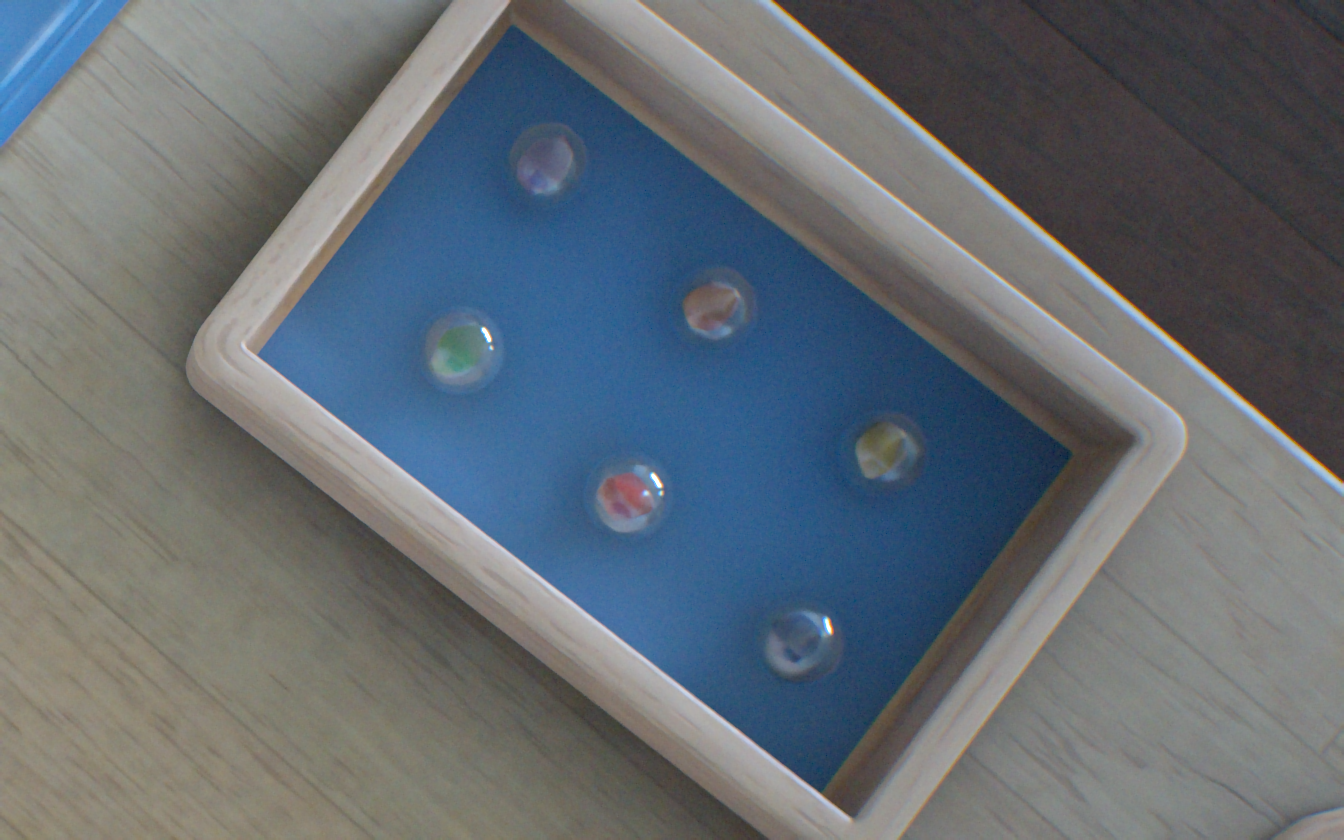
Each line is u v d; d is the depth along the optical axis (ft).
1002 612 1.626
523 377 1.700
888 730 1.670
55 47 2.751
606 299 1.704
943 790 1.702
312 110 1.738
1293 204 4.324
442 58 1.641
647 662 1.613
